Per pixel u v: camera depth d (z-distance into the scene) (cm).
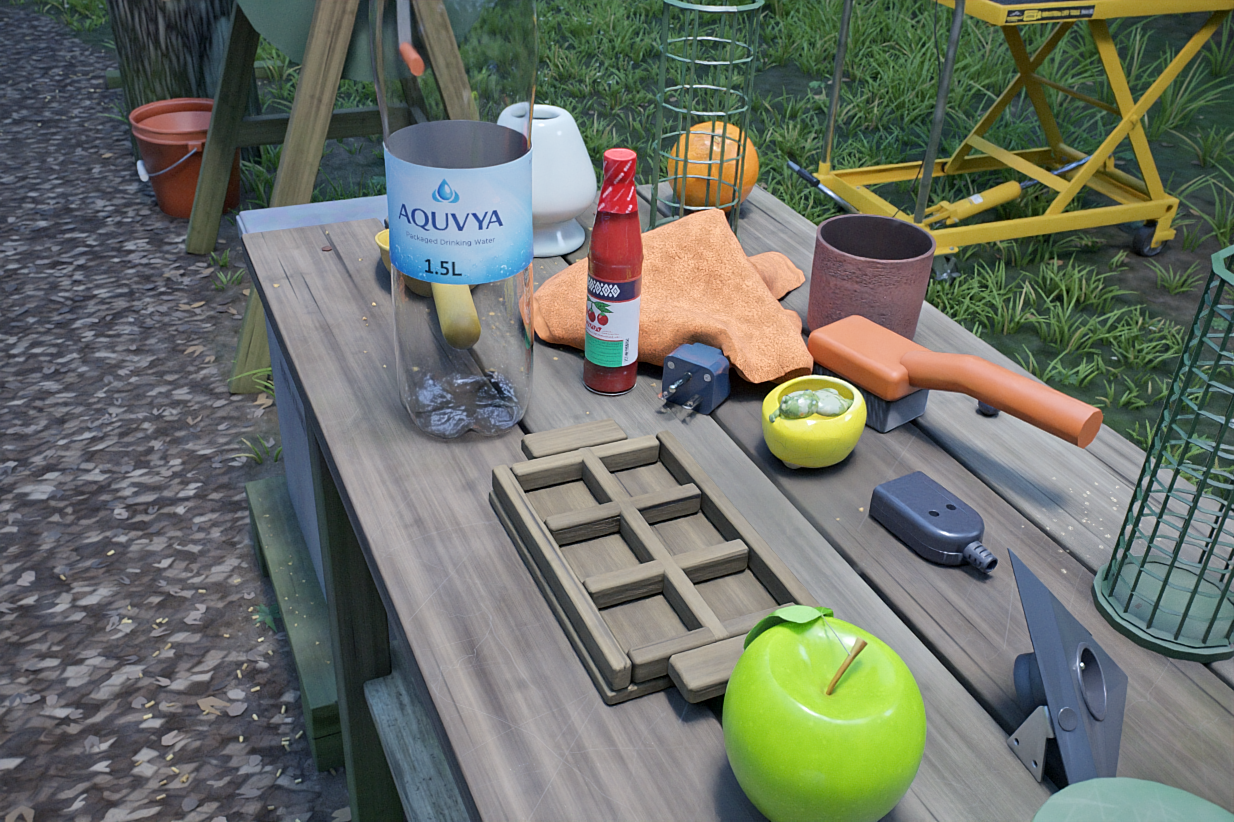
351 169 313.4
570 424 72.6
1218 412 222.3
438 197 61.5
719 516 62.0
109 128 332.4
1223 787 50.1
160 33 284.4
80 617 161.2
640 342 76.5
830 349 73.9
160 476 190.1
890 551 63.0
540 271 91.5
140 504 183.5
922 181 246.0
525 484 64.4
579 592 55.4
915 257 77.4
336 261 91.5
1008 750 51.4
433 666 54.2
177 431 201.5
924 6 472.8
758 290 77.8
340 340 80.6
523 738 50.7
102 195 290.5
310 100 191.1
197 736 144.1
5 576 167.8
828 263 79.0
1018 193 281.7
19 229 270.8
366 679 115.3
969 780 49.8
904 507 62.9
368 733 119.1
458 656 54.8
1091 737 49.0
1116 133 261.3
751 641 48.4
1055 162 308.3
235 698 149.7
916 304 79.9
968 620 58.5
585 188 91.9
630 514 60.9
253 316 205.9
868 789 42.6
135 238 269.6
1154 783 33.4
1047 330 248.8
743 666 45.2
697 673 51.1
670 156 90.6
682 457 65.7
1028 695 51.0
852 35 430.6
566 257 94.6
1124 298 263.9
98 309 238.9
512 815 47.2
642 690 52.8
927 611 58.9
